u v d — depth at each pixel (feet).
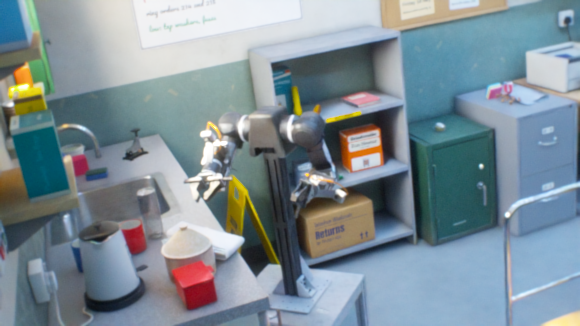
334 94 12.651
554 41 14.041
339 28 12.313
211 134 7.148
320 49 11.094
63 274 7.084
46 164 4.745
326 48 11.126
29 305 5.311
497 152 12.586
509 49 13.708
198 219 7.968
